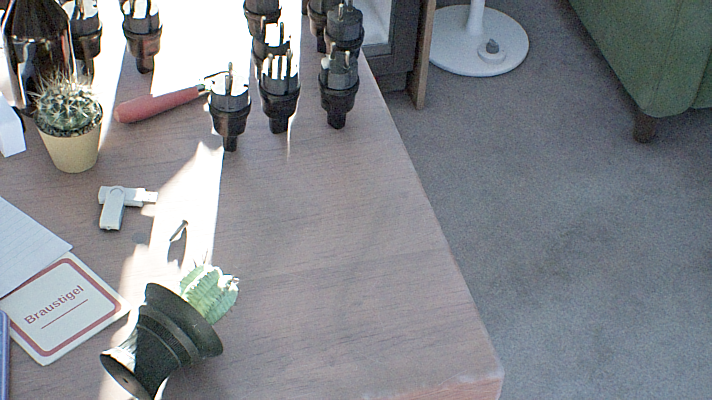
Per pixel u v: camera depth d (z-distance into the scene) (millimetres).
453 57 3013
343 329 1067
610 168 2792
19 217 1140
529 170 2773
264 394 1015
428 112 2896
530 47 3093
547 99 2953
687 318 2489
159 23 1257
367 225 1157
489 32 3068
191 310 975
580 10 2938
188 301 997
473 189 2720
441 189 2715
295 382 1025
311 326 1068
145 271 1102
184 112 1256
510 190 2724
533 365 2384
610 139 2863
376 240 1144
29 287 1079
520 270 2557
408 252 1135
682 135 2886
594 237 2636
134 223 1143
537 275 2550
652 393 2351
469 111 2907
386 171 1210
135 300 1078
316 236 1144
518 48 3056
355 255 1129
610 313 2487
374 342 1059
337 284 1103
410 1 2679
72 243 1121
